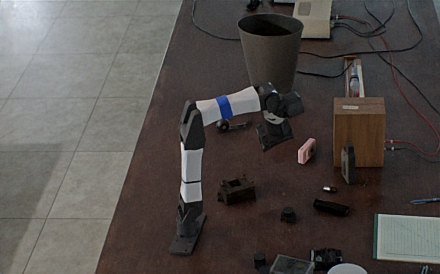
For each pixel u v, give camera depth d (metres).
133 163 2.908
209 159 2.897
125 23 5.974
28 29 6.000
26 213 4.140
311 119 3.074
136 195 2.747
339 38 3.620
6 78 5.379
